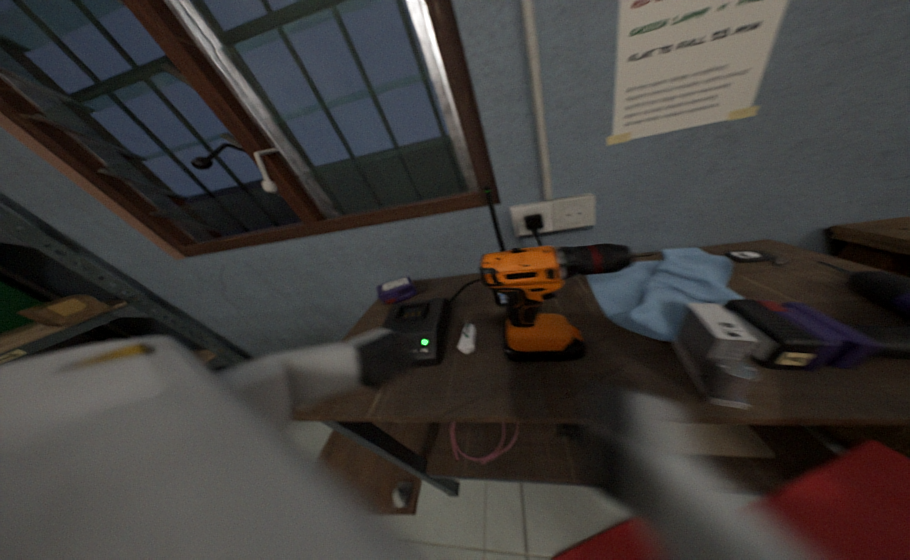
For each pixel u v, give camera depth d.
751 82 0.368
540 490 0.678
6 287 0.715
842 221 0.491
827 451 0.470
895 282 0.289
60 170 0.561
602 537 0.570
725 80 0.369
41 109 0.527
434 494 0.716
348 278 0.709
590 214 0.488
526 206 0.490
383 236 0.604
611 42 0.353
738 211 0.495
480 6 0.341
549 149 0.449
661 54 0.356
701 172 0.454
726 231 0.524
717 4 0.322
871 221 0.469
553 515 0.627
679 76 0.370
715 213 0.501
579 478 0.504
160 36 0.406
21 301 0.732
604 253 0.227
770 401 0.231
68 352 0.060
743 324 0.276
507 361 0.339
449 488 0.665
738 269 0.434
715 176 0.457
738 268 0.437
